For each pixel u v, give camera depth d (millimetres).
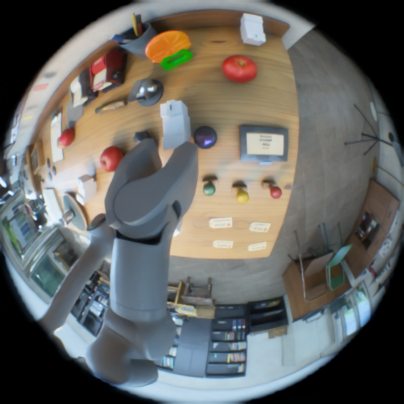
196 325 1922
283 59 128
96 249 207
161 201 109
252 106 206
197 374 710
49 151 288
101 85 147
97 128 249
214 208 321
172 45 102
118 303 75
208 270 1711
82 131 252
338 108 541
